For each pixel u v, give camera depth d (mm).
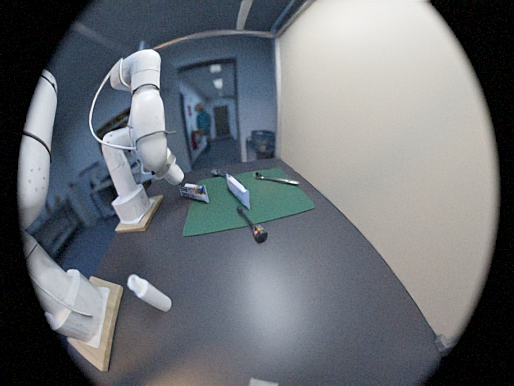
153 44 639
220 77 3150
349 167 268
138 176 1076
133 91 124
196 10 426
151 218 307
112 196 1431
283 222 305
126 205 237
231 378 52
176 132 1328
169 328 94
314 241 249
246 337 108
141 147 167
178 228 287
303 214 324
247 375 58
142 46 306
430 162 61
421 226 82
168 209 353
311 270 194
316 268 196
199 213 334
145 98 135
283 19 407
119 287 101
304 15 171
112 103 789
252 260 223
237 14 658
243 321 129
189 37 269
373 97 143
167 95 967
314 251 228
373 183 201
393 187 149
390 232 156
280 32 321
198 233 273
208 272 197
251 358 81
